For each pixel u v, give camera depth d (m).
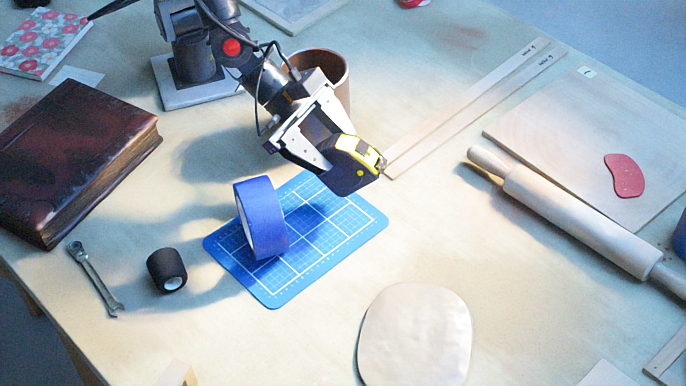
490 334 1.168
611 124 1.412
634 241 1.203
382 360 1.139
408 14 1.649
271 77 1.209
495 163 1.331
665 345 1.135
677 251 1.239
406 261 1.256
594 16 2.866
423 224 1.301
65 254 1.292
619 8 2.889
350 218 1.311
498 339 1.162
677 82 2.633
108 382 1.144
